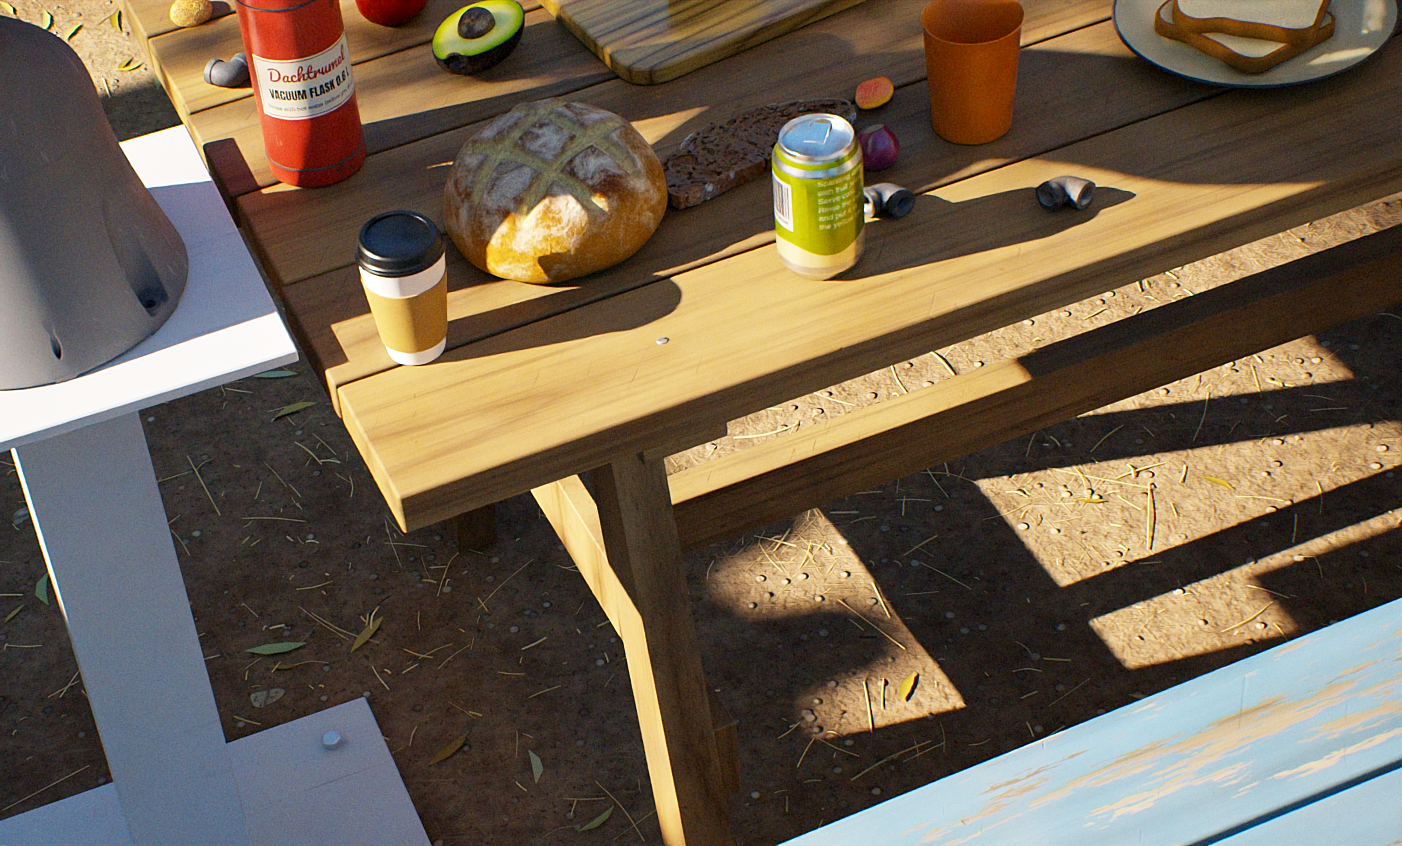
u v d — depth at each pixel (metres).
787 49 2.274
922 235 2.064
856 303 2.011
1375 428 2.960
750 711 2.742
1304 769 2.031
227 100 2.307
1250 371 3.052
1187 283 3.179
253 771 2.736
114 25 3.856
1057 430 3.012
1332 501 2.883
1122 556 2.854
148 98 3.712
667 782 2.358
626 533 2.210
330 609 2.917
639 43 2.272
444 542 2.977
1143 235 2.035
